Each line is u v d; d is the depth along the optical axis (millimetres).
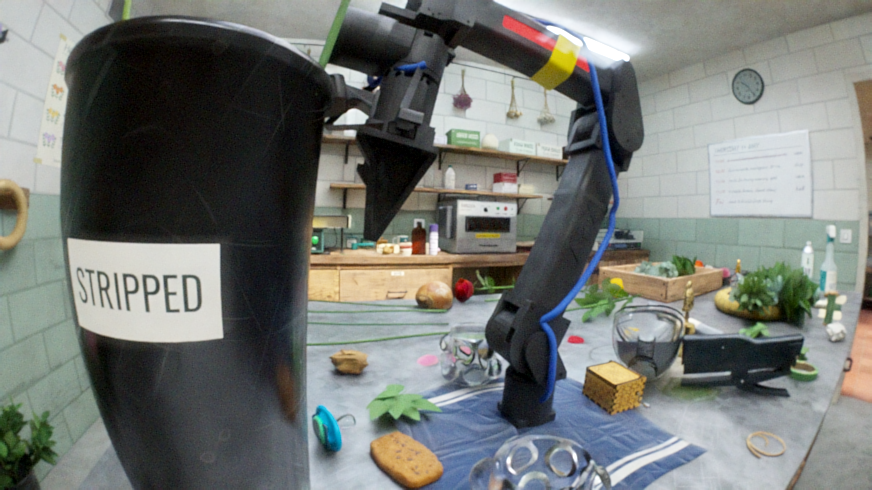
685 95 2322
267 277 125
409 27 289
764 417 238
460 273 2794
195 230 100
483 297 997
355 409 367
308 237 157
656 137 2680
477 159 2854
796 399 241
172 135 92
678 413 305
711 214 2138
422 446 282
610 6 1732
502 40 317
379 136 230
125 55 81
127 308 88
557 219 353
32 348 741
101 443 943
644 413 323
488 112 2883
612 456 255
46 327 861
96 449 888
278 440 129
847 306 491
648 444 261
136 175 87
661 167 2643
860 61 795
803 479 596
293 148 132
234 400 111
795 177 1429
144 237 90
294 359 144
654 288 880
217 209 105
